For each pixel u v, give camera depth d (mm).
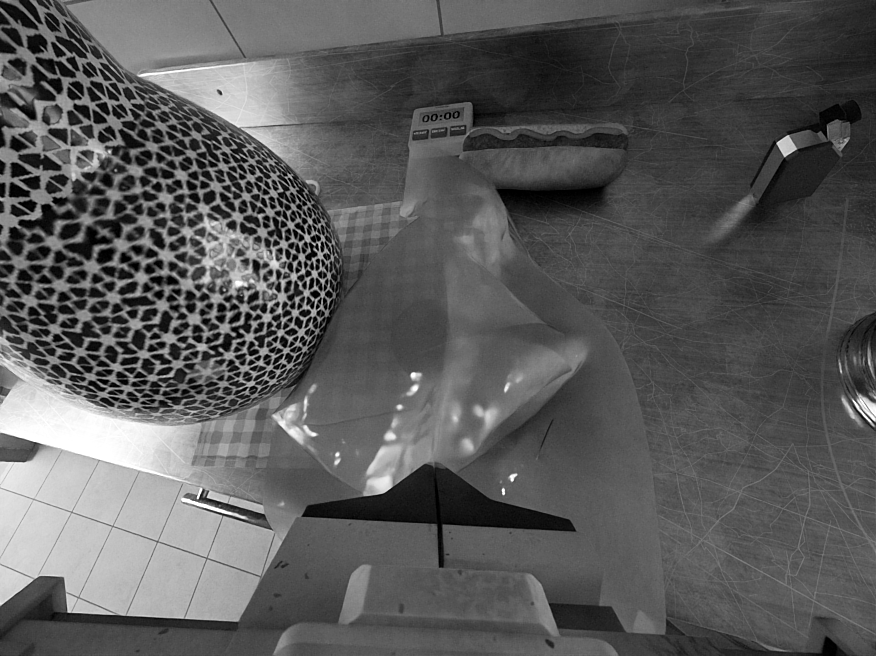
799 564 194
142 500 1181
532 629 53
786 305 253
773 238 276
